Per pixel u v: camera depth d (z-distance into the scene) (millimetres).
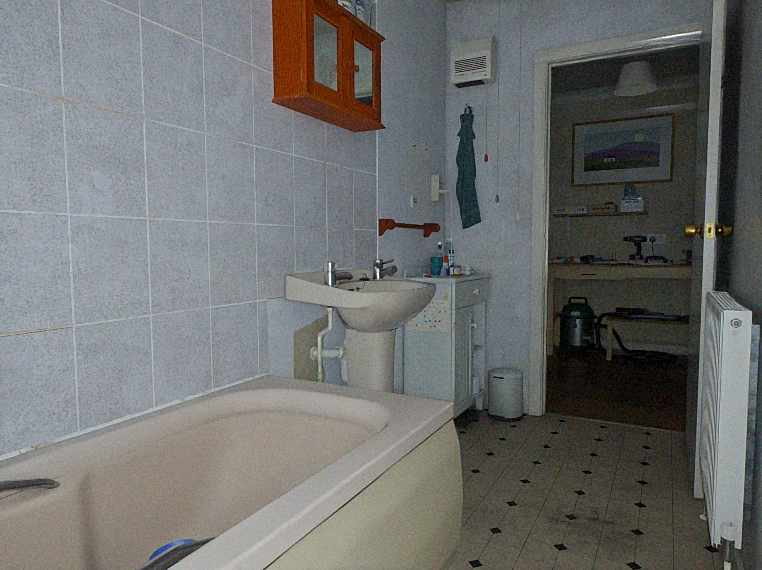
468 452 2513
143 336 1391
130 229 1349
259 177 1766
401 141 2707
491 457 2453
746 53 1774
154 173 1406
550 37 2900
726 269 2146
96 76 1257
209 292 1590
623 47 2724
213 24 1570
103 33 1269
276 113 1832
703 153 2121
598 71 4398
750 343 1265
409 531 1201
